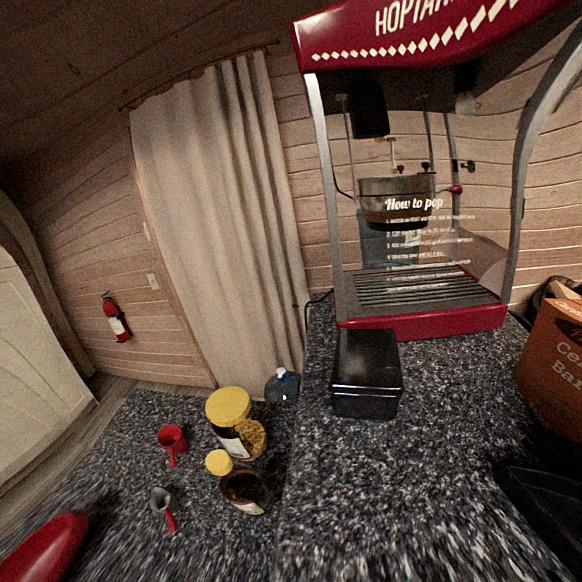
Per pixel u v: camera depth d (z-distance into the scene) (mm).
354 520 143
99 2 599
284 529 145
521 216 231
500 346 286
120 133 983
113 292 1498
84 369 1944
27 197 1265
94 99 846
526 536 120
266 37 699
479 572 111
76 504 298
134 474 346
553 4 157
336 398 243
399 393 212
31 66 736
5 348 975
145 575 224
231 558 222
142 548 241
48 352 1215
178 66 791
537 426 166
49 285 1626
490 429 179
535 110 181
